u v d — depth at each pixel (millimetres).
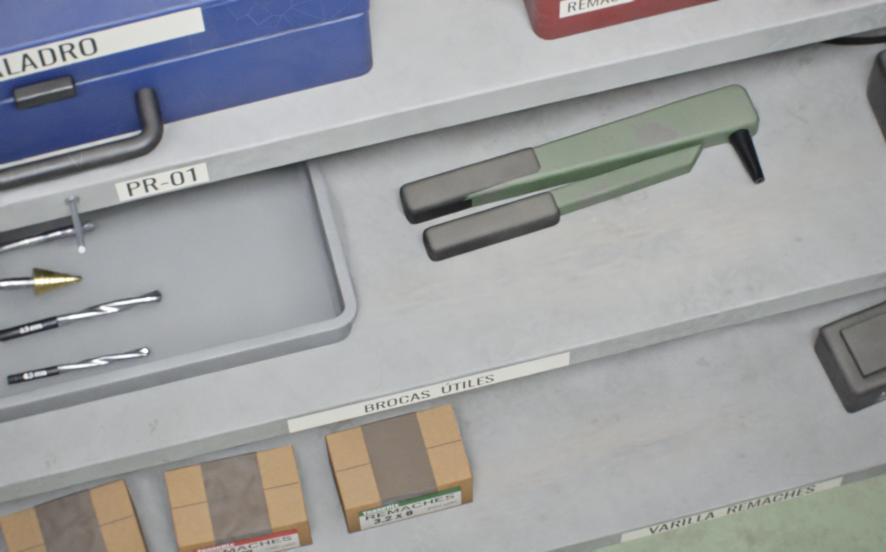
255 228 1646
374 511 1946
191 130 1261
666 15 1290
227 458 1949
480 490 1997
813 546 2118
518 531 1980
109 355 1597
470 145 1679
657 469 2004
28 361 1602
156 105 1219
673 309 1619
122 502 1932
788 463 2005
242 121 1263
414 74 1275
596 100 1695
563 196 1638
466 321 1616
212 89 1241
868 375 1988
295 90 1265
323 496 1997
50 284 1616
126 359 1602
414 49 1282
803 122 1684
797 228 1646
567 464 2007
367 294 1627
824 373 2042
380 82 1273
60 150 1256
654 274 1631
